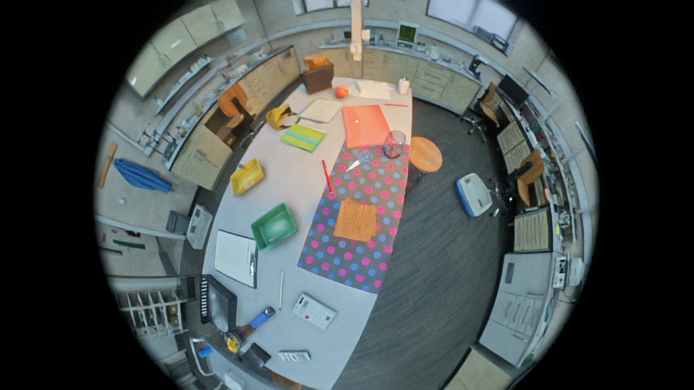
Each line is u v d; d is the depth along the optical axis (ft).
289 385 0.943
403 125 2.026
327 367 0.921
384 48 3.831
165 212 2.951
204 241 4.145
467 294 2.980
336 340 1.098
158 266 2.444
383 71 5.005
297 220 1.616
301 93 2.567
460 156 4.745
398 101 2.269
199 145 3.400
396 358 2.454
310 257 1.465
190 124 2.913
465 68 3.337
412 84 5.133
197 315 2.761
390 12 2.481
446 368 1.771
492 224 3.675
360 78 2.666
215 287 1.156
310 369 0.898
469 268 3.303
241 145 5.725
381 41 4.167
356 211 1.181
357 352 2.693
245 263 1.439
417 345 2.571
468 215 3.924
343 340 1.096
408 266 3.616
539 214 1.583
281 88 6.671
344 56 4.661
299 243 1.525
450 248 3.642
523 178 2.041
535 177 1.506
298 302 1.235
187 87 2.214
